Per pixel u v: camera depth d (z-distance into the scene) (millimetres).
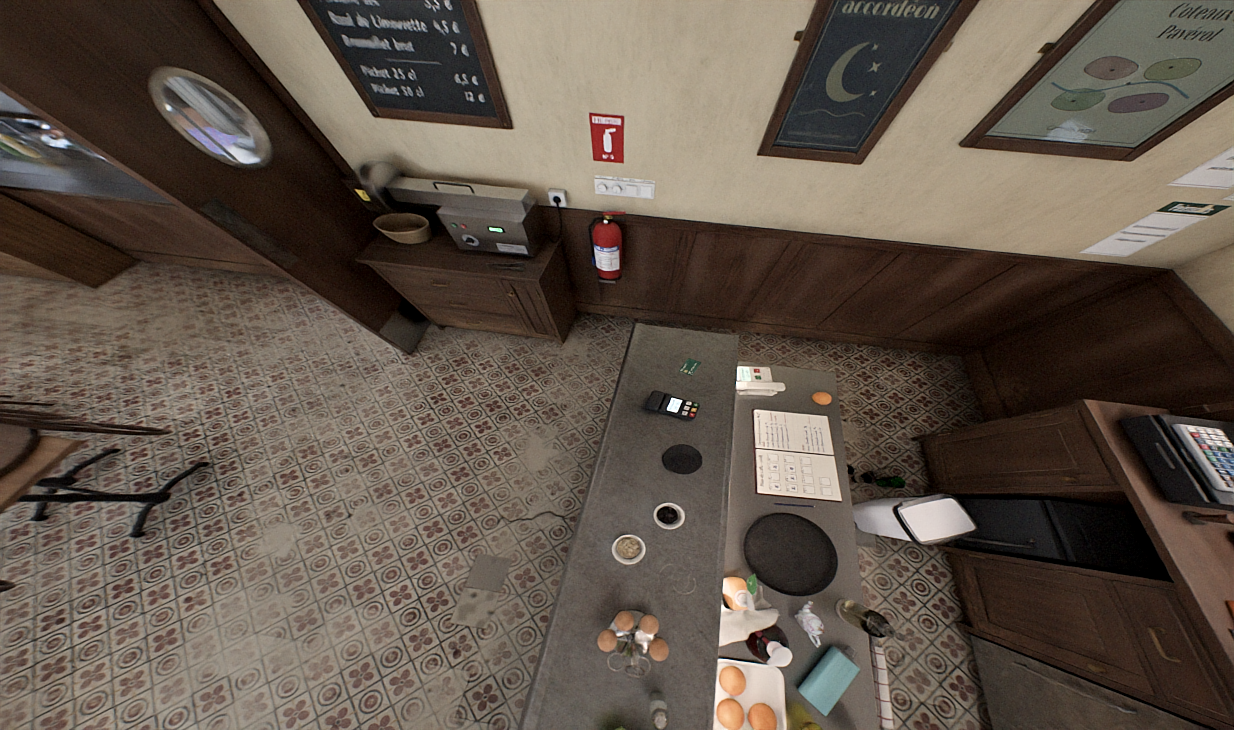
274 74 1307
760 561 1035
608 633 724
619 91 1200
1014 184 1317
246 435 2094
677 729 702
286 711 1448
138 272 2821
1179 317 1525
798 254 1817
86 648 1542
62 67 906
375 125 1449
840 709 864
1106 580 1199
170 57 1086
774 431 1251
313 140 1546
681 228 1734
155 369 2329
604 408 2250
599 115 1284
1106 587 1196
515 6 1023
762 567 1026
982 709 1503
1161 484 1156
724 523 913
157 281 2771
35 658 1520
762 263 1920
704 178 1473
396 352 2452
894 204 1466
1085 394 1791
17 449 1277
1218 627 960
